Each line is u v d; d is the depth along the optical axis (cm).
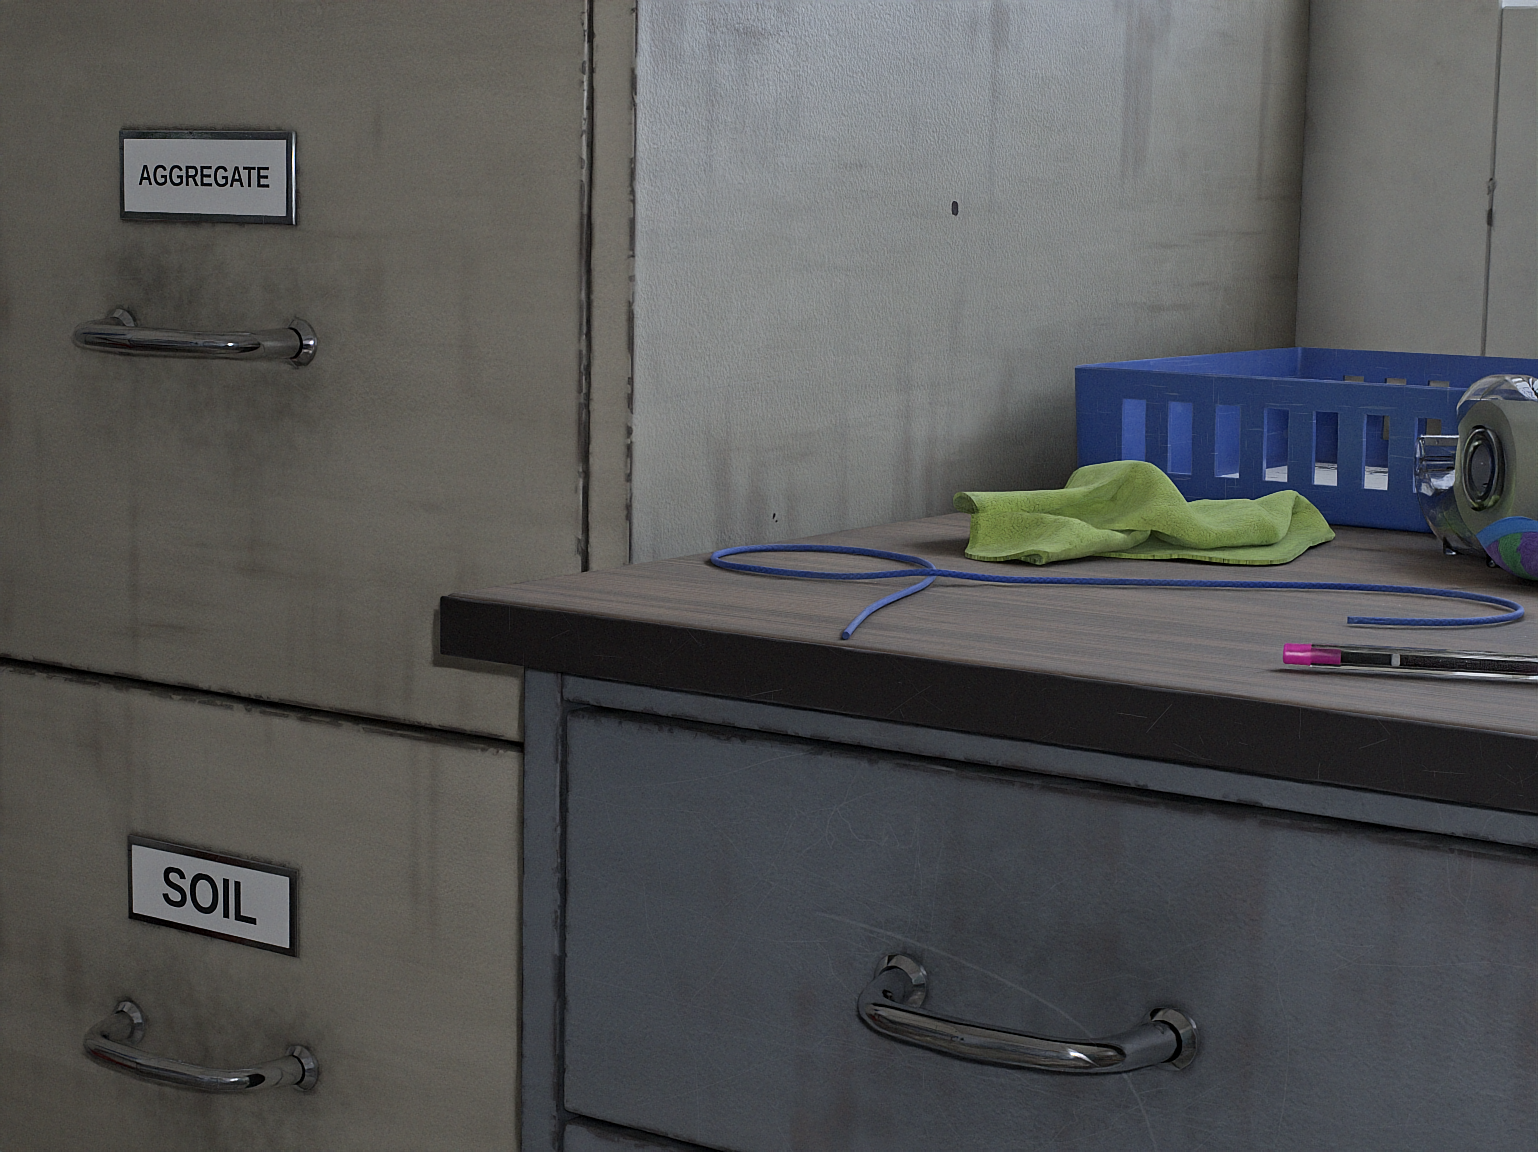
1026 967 92.7
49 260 130.7
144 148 126.1
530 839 104.5
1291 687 85.4
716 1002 100.2
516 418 115.6
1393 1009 85.4
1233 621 98.4
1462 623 97.7
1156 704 85.5
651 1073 102.3
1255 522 115.9
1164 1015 89.5
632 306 111.7
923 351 129.6
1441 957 84.4
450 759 119.5
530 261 114.4
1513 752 79.2
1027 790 92.0
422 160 117.1
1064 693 87.3
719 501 117.7
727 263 116.6
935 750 93.9
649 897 101.5
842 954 96.9
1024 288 136.6
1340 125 159.8
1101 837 90.6
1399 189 158.2
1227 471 147.2
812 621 96.6
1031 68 135.2
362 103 118.7
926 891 94.7
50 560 132.8
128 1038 132.1
